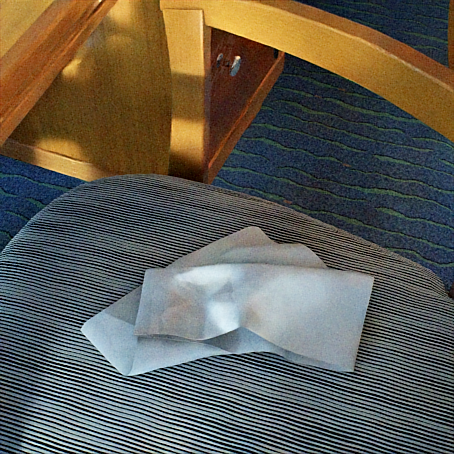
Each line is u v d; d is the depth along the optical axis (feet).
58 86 3.588
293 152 4.801
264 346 1.812
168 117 3.425
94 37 3.251
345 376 1.827
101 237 2.158
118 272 2.062
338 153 4.792
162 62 3.191
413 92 1.916
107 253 2.113
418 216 4.393
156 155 3.658
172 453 1.688
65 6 1.461
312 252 1.983
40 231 2.195
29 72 1.370
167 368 1.843
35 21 1.421
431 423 1.744
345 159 4.751
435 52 5.588
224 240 2.129
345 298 1.877
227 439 1.710
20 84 1.348
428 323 1.945
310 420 1.744
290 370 1.838
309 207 4.451
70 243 2.146
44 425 1.739
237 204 2.268
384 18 5.927
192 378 1.823
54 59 1.464
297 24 2.005
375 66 1.957
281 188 4.567
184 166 2.426
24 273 2.073
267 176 4.644
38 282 2.046
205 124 2.312
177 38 2.151
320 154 4.786
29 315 1.966
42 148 4.015
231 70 3.266
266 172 4.670
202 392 1.796
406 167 4.694
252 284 1.868
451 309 1.989
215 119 3.684
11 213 4.432
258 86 4.379
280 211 2.254
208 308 1.890
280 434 1.719
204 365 1.849
